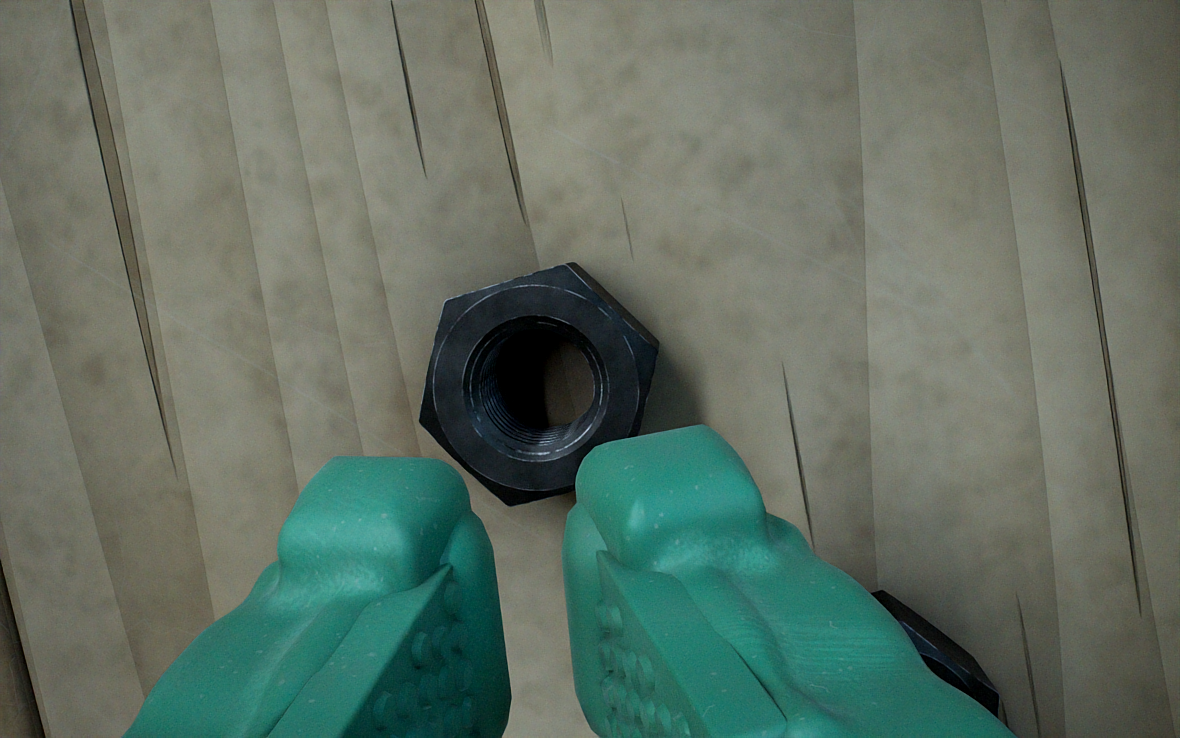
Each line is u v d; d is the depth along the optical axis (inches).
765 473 7.16
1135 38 6.68
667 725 3.50
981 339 6.96
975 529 7.09
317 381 7.35
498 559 7.37
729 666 3.40
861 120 6.88
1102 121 6.75
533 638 7.41
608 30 6.95
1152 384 6.89
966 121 6.82
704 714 3.20
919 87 6.83
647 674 3.63
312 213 7.24
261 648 3.79
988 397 6.99
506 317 6.44
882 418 7.06
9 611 7.84
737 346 7.09
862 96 6.86
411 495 4.08
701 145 6.98
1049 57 6.74
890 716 3.19
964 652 6.96
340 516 4.02
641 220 7.06
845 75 6.86
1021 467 7.02
